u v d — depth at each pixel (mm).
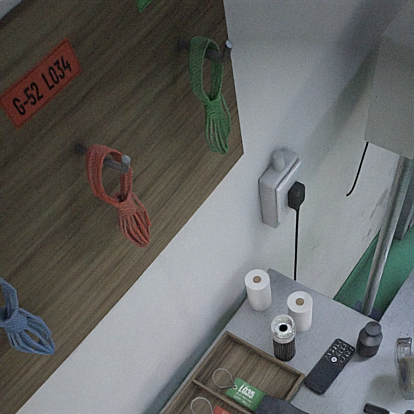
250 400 894
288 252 1155
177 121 581
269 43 694
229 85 636
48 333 507
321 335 951
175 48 531
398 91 865
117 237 584
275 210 890
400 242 2037
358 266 1925
